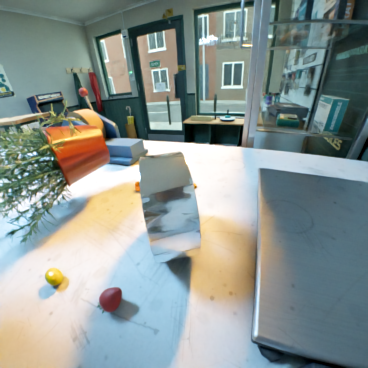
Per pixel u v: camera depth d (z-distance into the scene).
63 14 2.225
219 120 2.652
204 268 0.201
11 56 1.884
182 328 0.148
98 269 0.206
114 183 0.395
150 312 0.162
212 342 0.137
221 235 0.243
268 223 0.197
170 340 0.140
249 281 0.182
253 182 0.361
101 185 0.391
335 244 0.162
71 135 0.267
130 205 0.318
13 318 0.152
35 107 2.173
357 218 0.189
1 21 1.664
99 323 0.153
